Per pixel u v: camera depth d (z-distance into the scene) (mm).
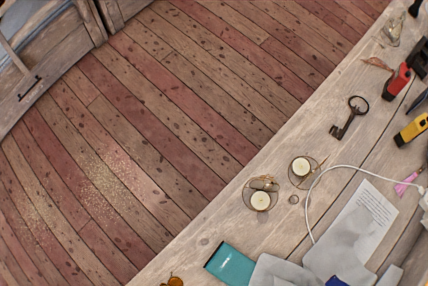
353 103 723
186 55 1775
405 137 640
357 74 751
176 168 1555
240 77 1727
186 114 1655
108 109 1663
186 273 597
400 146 674
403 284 498
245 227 629
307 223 626
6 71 1290
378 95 732
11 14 1398
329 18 1888
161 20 1867
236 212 639
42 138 1607
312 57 1777
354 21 1889
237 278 572
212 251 612
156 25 1854
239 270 577
